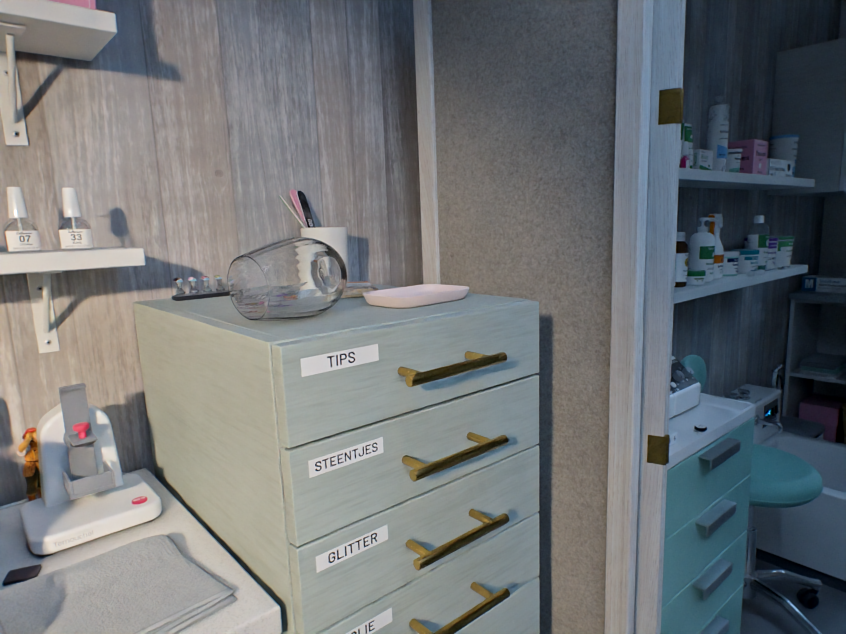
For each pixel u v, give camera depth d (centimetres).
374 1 108.5
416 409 61.4
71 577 57.3
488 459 70.0
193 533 69.0
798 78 232.2
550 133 85.4
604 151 79.2
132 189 85.0
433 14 100.1
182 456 77.1
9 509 76.6
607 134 78.5
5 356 77.1
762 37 226.1
